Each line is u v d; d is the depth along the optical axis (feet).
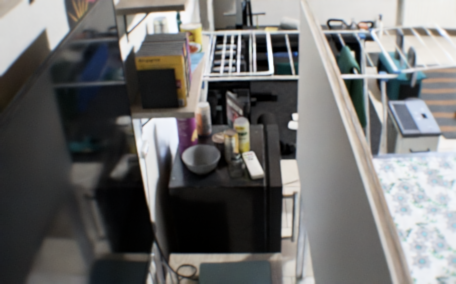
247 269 5.299
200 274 5.258
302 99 4.748
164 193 6.594
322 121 3.487
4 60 2.261
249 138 6.786
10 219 1.603
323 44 3.655
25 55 2.506
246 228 6.303
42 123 1.923
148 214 3.893
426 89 12.432
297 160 5.451
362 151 2.473
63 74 2.160
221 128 7.028
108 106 2.881
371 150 10.246
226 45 10.438
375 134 10.755
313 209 4.120
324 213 3.489
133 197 3.429
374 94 12.347
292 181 9.491
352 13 15.433
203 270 5.306
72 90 2.279
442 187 5.103
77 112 2.347
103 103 2.781
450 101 11.899
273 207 6.098
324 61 3.361
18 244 1.649
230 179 6.038
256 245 6.473
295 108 11.831
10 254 1.578
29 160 1.790
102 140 2.750
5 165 1.589
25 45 2.502
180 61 4.563
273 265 5.596
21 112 1.728
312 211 4.191
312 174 4.144
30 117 1.807
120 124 3.144
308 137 4.361
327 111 3.245
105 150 2.803
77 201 2.308
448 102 11.859
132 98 4.960
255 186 5.922
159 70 4.602
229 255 5.759
